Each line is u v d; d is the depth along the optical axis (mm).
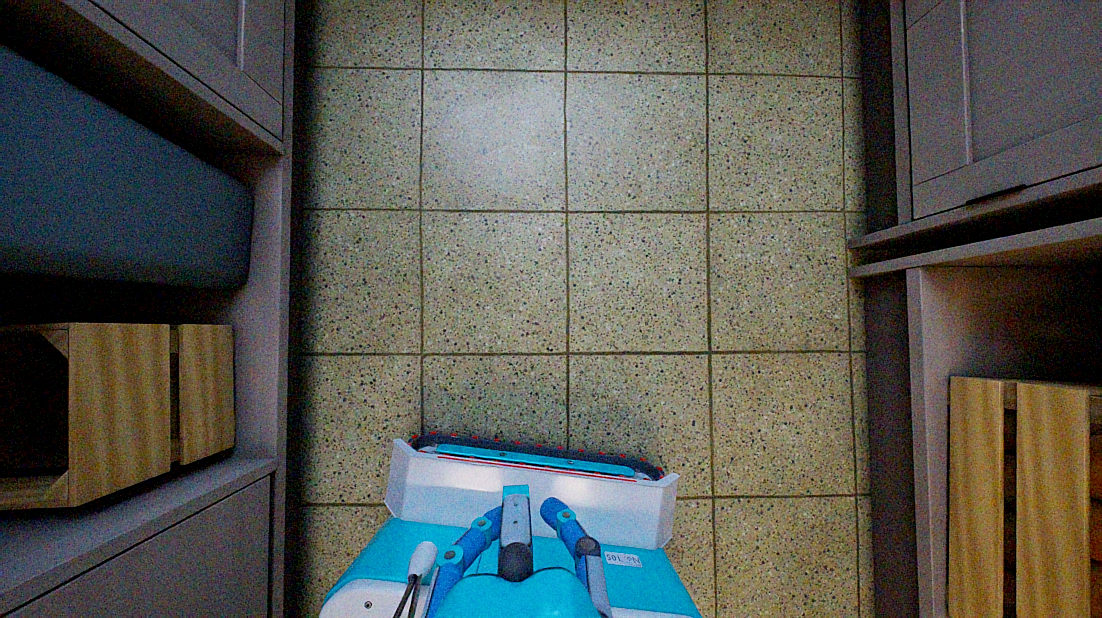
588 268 579
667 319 580
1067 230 346
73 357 302
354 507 556
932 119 465
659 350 578
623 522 436
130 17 294
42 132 262
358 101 578
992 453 426
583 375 573
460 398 566
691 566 568
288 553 532
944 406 476
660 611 339
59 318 456
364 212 572
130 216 322
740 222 589
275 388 461
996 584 416
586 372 574
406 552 371
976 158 423
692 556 569
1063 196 359
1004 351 481
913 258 489
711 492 573
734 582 569
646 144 589
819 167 596
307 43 578
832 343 587
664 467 572
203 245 396
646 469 545
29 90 254
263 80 436
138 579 298
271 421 460
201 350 414
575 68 590
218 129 411
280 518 466
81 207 287
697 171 590
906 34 498
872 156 585
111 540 280
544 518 199
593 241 581
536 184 582
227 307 463
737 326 583
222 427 437
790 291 588
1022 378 481
